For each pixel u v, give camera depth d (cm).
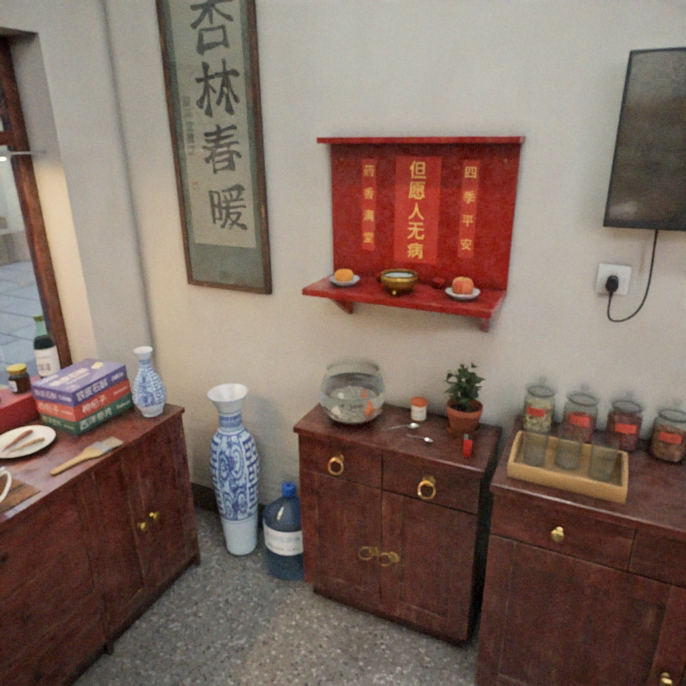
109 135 218.1
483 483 174.3
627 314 164.0
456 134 168.2
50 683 176.6
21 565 160.9
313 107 185.0
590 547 146.3
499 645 170.1
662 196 144.0
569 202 160.9
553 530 149.4
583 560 148.7
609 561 145.3
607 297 164.8
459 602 189.6
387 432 189.9
